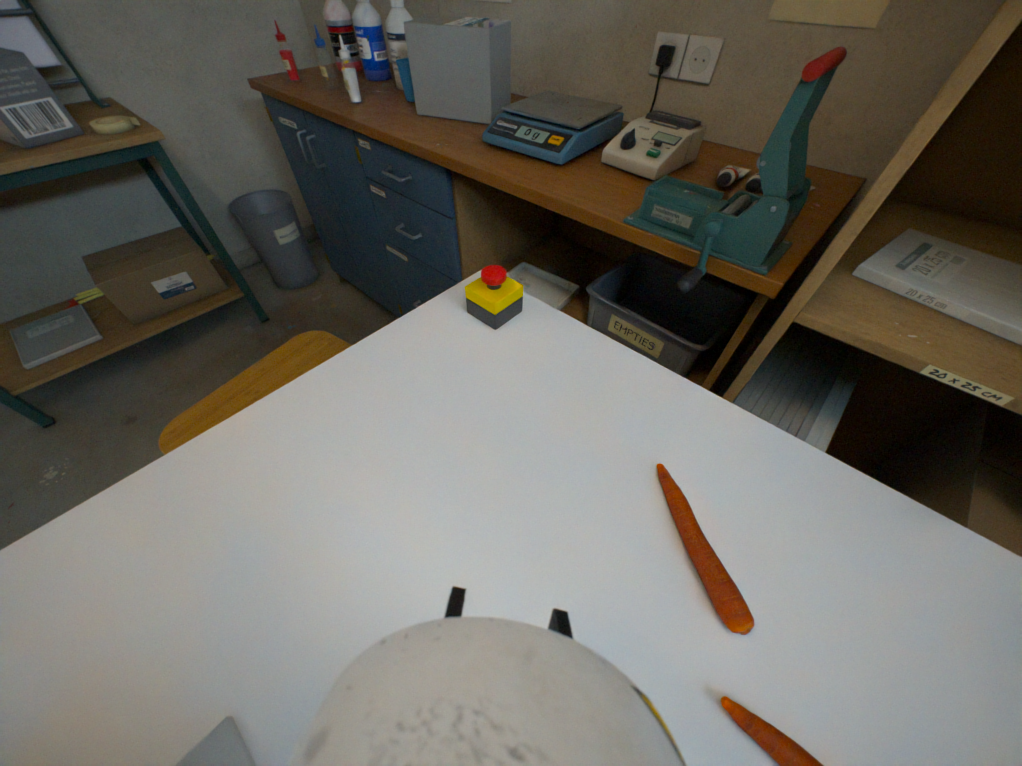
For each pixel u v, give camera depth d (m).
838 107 0.834
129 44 1.530
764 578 0.381
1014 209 0.733
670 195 0.662
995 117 0.691
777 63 0.859
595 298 1.036
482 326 0.625
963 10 0.674
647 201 0.695
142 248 1.650
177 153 1.786
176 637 0.350
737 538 0.406
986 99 0.687
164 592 0.374
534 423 0.501
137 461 1.413
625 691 0.073
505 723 0.057
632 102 1.098
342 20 1.387
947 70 0.718
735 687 0.326
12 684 0.330
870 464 1.186
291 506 0.429
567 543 0.402
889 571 0.386
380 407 0.518
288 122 1.447
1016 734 0.309
